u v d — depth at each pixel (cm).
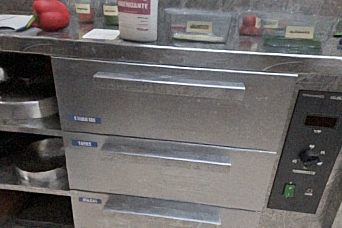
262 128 64.1
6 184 86.7
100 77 59.6
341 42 67.1
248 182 71.3
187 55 58.8
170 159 67.0
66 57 62.5
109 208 77.6
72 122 69.6
